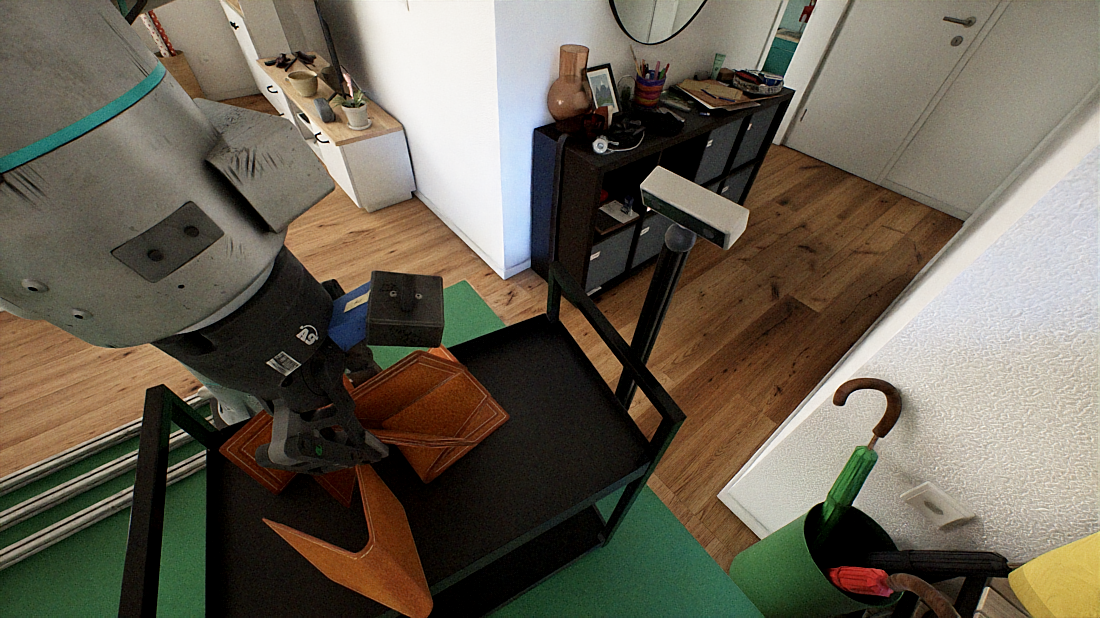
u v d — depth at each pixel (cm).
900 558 89.4
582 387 48.6
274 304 20.0
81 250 13.5
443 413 40.5
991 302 66.3
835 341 201.4
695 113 189.1
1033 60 230.5
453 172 211.8
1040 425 68.4
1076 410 64.1
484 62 149.6
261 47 290.0
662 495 147.3
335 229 240.9
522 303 208.0
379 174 241.1
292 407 23.0
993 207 149.2
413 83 202.1
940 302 71.6
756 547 119.6
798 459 112.4
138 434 73.3
